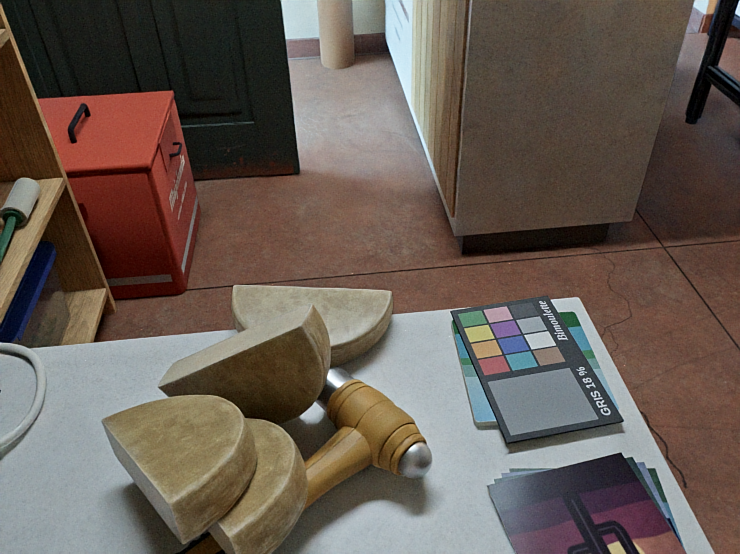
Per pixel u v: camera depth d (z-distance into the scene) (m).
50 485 0.450
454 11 1.496
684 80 2.674
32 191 1.310
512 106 1.537
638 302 1.667
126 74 1.931
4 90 1.286
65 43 1.853
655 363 1.509
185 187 1.828
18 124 1.333
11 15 1.789
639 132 1.621
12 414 0.498
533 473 0.443
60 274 1.587
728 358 1.515
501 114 1.547
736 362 1.505
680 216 1.949
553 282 1.735
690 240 1.858
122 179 1.496
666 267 1.770
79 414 0.496
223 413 0.400
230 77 1.954
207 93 1.980
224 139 2.078
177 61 1.915
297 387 0.441
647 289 1.704
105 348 0.549
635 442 0.464
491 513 0.425
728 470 1.290
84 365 0.535
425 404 0.495
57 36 1.844
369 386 0.465
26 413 0.498
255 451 0.389
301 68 2.869
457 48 1.500
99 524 0.427
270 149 2.112
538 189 1.699
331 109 2.554
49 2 1.782
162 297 1.729
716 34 2.172
